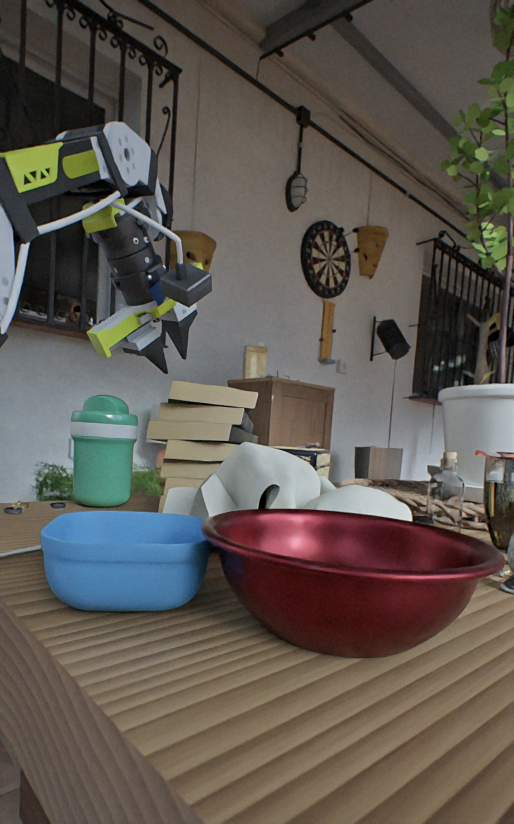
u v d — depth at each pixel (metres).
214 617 0.273
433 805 0.140
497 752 0.166
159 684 0.197
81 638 0.235
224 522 0.295
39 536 0.445
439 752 0.164
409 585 0.200
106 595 0.251
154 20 2.093
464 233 4.054
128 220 0.513
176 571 0.255
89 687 0.191
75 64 2.031
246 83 2.449
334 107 2.866
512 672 0.227
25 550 0.367
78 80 2.077
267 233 2.643
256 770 0.150
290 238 2.761
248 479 0.382
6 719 0.273
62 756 0.207
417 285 3.698
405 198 3.477
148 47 1.926
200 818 0.130
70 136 0.476
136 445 2.241
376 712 0.186
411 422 3.840
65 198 0.496
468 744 0.170
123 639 0.237
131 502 0.687
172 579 0.255
